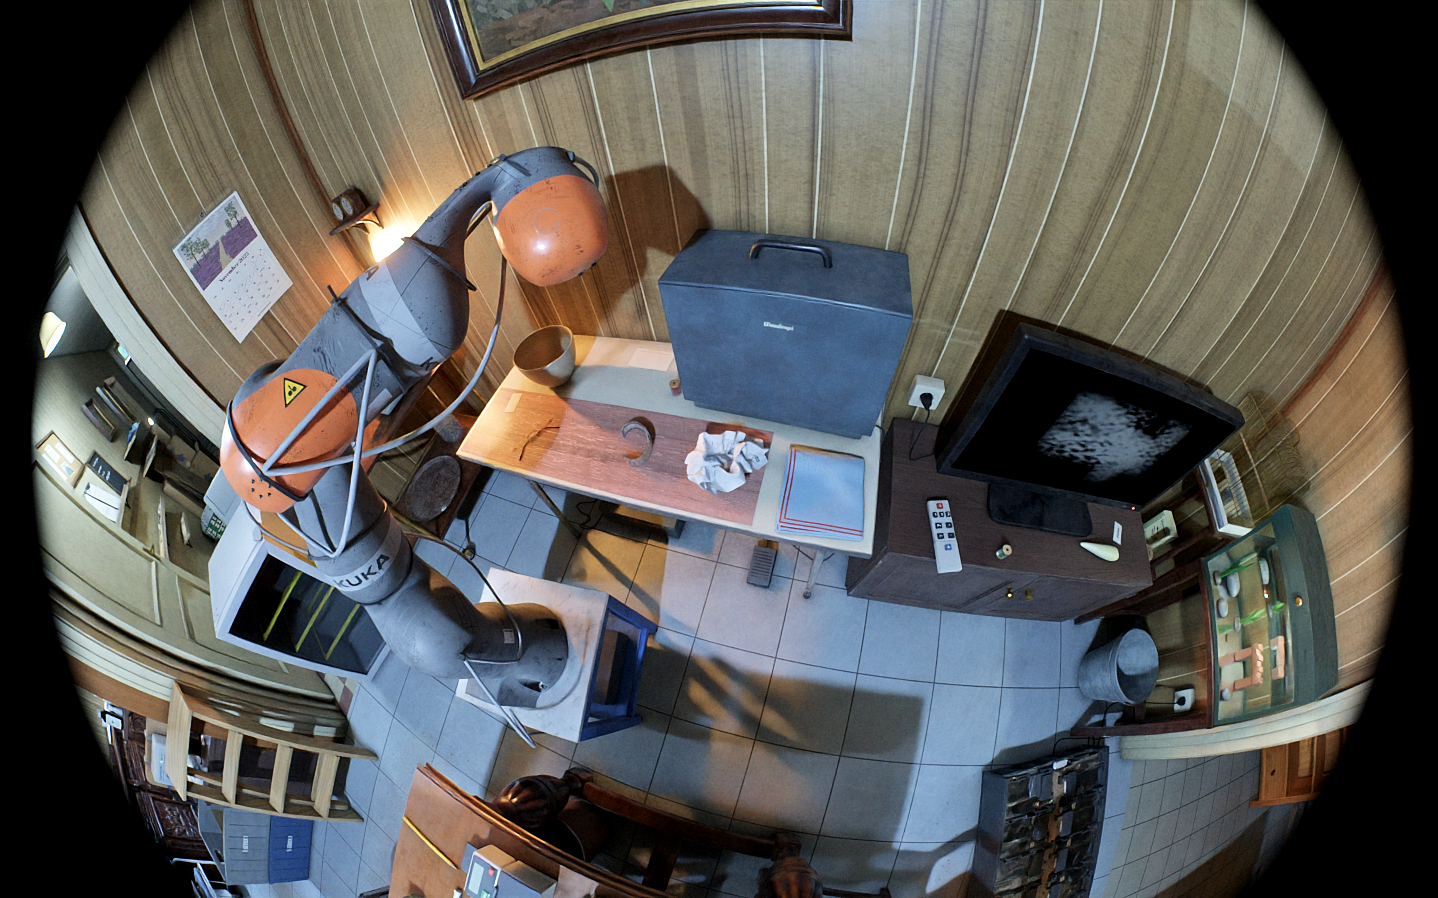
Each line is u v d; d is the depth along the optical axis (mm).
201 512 1428
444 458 1552
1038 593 904
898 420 1080
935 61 372
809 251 620
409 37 388
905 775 957
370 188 767
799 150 581
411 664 435
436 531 1350
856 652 1235
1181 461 538
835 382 724
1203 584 530
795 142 570
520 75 482
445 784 463
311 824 622
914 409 1043
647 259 875
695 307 678
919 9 308
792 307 615
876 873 755
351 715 1062
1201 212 292
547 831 859
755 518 780
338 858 569
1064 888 427
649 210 761
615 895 359
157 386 333
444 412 358
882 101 462
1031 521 840
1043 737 911
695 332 730
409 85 499
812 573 1115
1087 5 162
